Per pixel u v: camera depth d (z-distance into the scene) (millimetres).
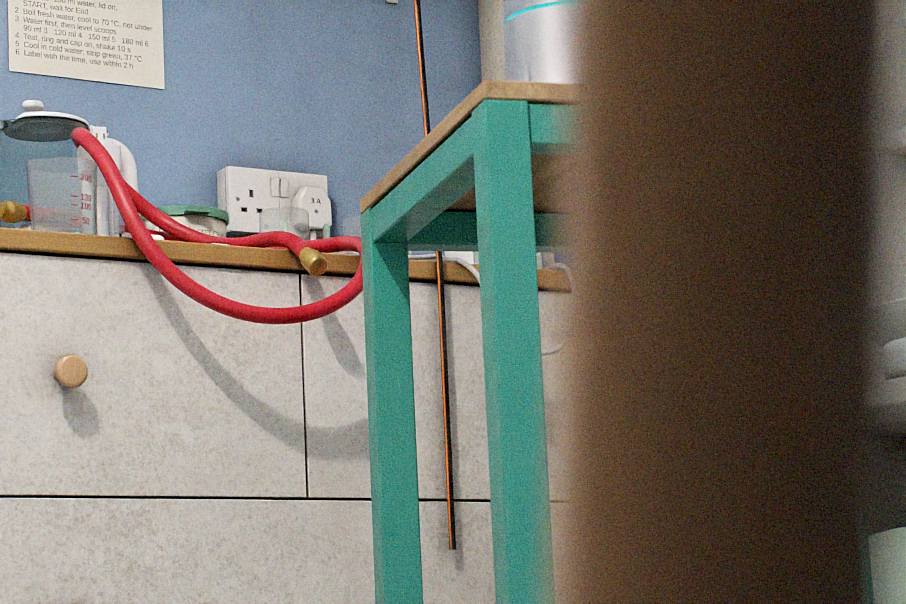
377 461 2142
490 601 2490
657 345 194
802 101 197
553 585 204
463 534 2487
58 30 2871
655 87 198
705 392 193
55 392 2262
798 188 196
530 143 1823
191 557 2309
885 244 207
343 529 2408
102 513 2266
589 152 203
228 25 3006
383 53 3130
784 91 196
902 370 1983
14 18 2842
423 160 2008
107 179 2341
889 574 2034
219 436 2350
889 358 1997
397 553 2124
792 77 196
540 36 2025
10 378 2239
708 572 190
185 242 2363
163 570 2290
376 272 2170
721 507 191
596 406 198
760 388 192
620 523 194
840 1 200
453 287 2538
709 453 192
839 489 194
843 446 195
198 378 2349
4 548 2206
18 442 2232
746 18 197
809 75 198
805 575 191
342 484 2417
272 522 2365
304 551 2379
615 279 198
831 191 197
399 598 2117
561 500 203
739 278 194
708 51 197
